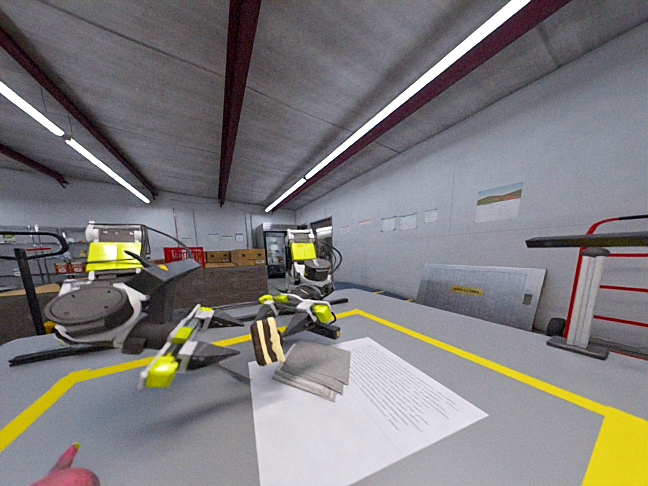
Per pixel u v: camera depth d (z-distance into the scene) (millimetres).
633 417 209
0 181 3117
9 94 1201
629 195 1129
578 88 1245
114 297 180
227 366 325
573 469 163
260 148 2372
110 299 177
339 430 203
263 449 186
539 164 1421
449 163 1944
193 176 3298
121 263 281
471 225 1829
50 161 2864
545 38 1134
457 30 1108
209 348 212
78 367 334
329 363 311
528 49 1194
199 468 171
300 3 1002
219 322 284
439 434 196
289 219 5543
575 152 1279
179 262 234
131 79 1461
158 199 4092
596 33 1101
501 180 1613
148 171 3147
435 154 2053
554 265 1404
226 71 1395
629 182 1125
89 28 1132
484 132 1680
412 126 1916
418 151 2212
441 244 2086
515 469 164
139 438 201
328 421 215
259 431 205
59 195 3431
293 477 162
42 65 1384
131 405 246
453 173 1921
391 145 2252
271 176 3203
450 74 1284
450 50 1037
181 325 232
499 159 1611
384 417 218
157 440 198
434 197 2104
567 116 1293
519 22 994
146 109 1762
